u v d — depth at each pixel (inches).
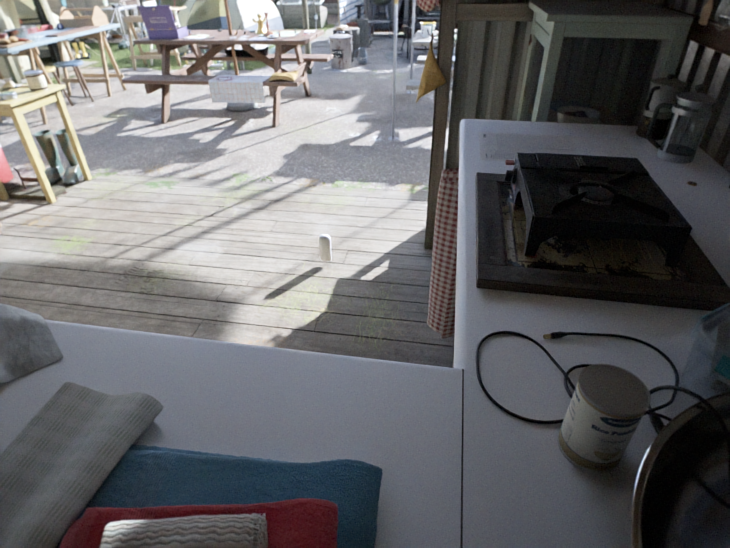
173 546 14.91
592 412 19.93
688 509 18.44
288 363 27.80
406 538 19.37
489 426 23.89
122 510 18.65
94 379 26.95
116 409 23.34
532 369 27.07
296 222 116.80
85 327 30.77
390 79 244.06
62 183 139.62
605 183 38.68
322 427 24.02
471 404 25.07
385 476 21.71
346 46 260.68
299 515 17.96
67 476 19.82
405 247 105.89
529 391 25.73
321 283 95.00
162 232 113.59
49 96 124.20
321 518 17.92
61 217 121.25
